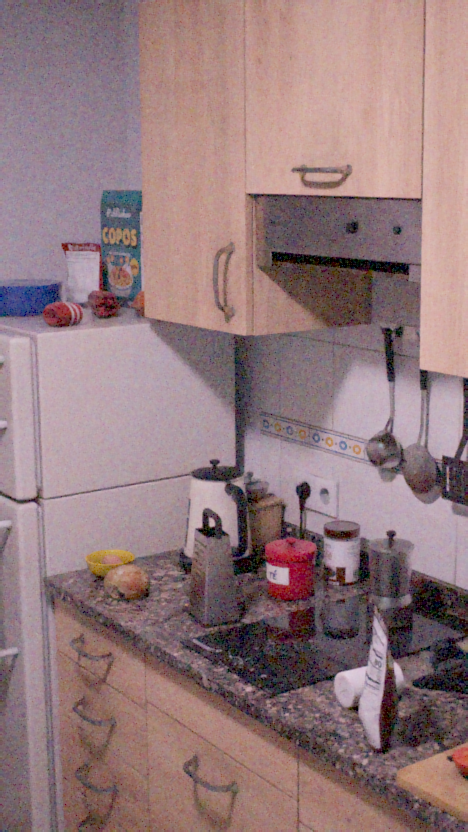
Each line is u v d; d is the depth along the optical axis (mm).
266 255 2438
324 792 2016
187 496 2990
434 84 1973
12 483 2748
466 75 1914
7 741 2956
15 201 3274
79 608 2640
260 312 2498
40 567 2798
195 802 2369
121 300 3194
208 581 2458
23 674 2826
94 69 3343
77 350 2761
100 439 2830
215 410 2998
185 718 2362
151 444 2910
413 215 2082
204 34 2483
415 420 2588
